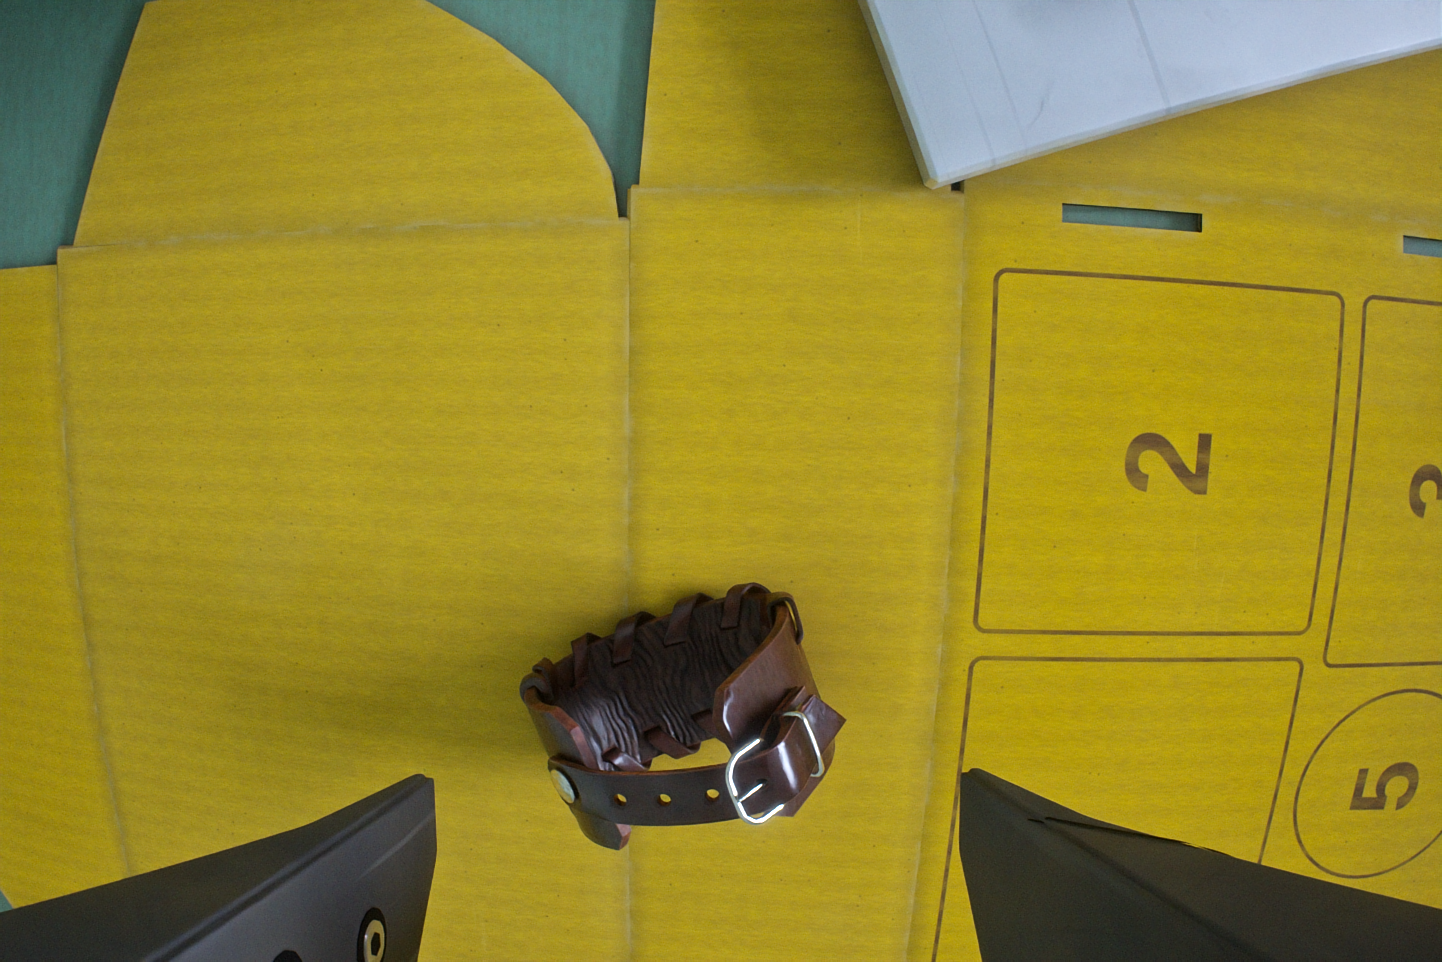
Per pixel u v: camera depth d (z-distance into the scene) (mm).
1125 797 230
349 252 232
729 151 217
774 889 245
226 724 258
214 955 63
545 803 249
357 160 228
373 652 248
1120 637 224
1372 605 214
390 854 101
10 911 60
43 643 264
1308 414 210
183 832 268
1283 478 213
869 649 232
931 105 197
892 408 222
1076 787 231
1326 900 61
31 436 253
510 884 255
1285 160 201
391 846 102
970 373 219
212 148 232
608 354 228
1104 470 218
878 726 235
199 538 250
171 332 241
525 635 242
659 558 234
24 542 259
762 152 216
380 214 229
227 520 248
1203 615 220
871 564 228
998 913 101
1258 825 227
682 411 228
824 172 216
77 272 242
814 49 211
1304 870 227
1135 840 83
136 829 270
